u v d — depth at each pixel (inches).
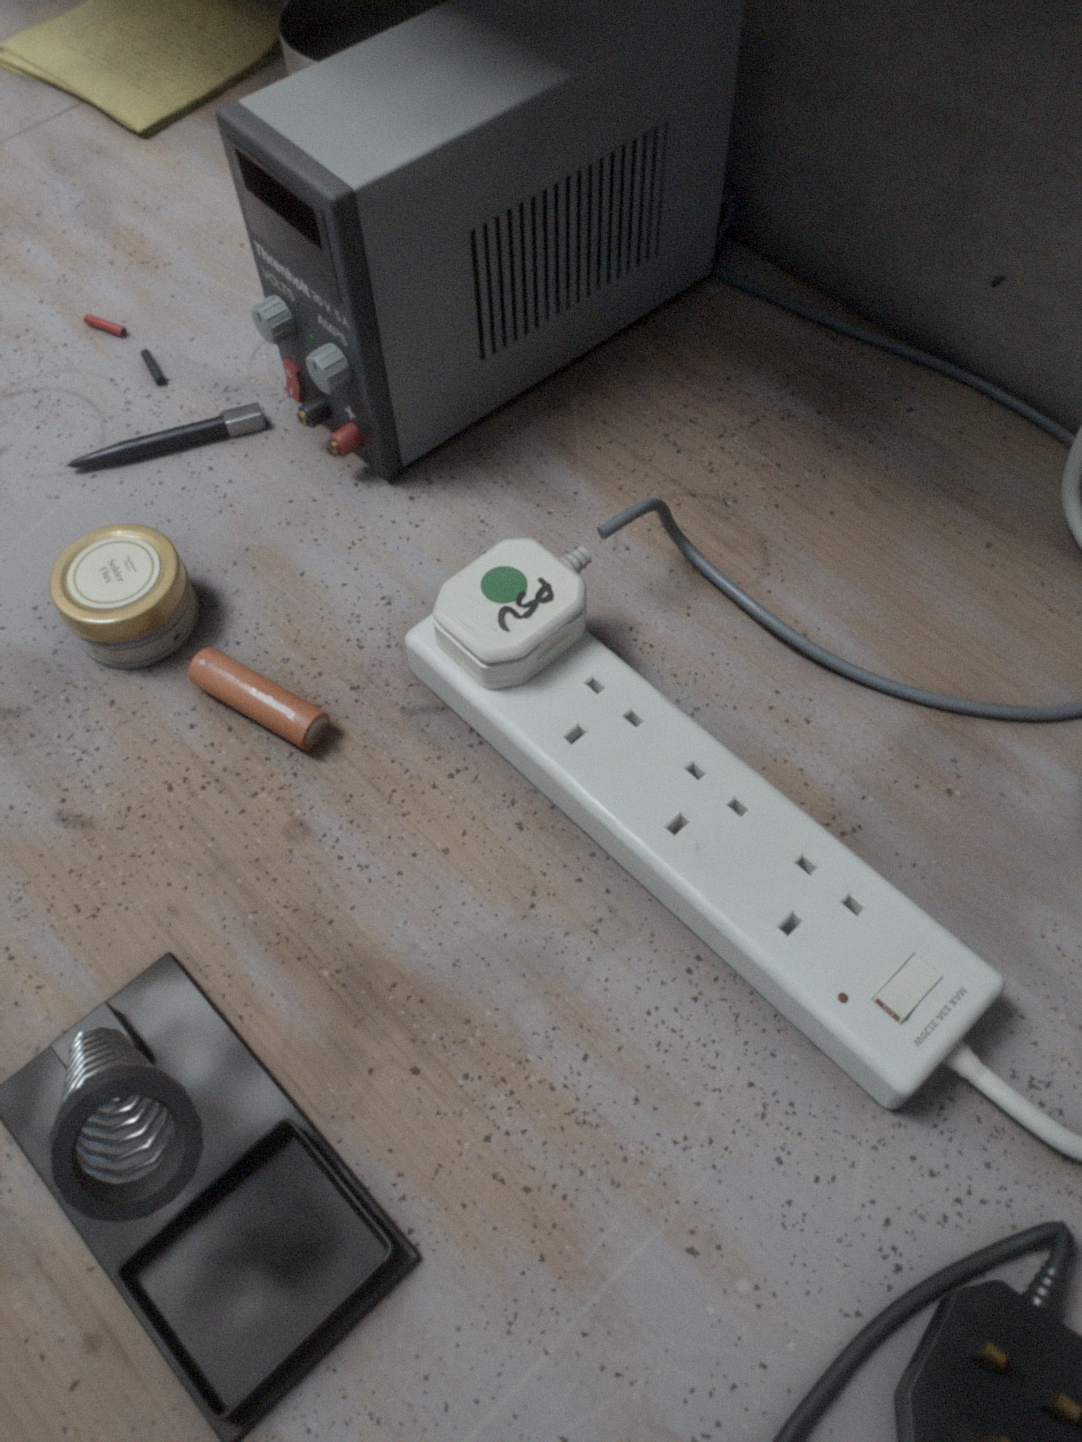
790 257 25.46
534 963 17.37
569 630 18.58
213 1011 16.88
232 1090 16.29
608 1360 14.65
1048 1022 16.82
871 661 20.14
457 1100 16.34
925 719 19.52
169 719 19.69
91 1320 14.94
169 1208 15.49
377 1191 15.72
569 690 18.54
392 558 21.46
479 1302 15.00
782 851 17.03
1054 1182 15.69
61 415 23.50
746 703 19.72
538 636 17.98
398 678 20.07
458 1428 14.28
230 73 29.46
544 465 22.63
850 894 16.69
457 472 22.56
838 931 16.38
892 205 22.71
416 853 18.34
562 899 17.90
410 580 21.19
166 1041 16.66
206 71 29.39
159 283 25.60
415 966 17.37
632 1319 14.88
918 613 20.67
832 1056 16.31
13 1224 15.55
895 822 18.52
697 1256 15.26
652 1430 14.25
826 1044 16.19
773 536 21.63
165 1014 16.87
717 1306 14.95
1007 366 23.03
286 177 17.80
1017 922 17.63
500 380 22.63
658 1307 14.95
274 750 19.35
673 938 17.55
